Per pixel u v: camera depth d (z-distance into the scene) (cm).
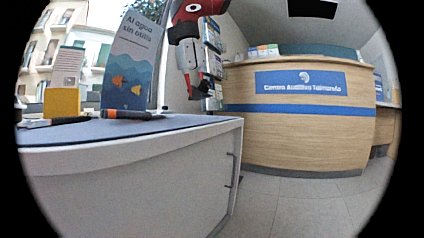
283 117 80.4
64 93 13.8
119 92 32.2
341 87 45.4
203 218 25.9
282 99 80.4
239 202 58.7
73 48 14.5
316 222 19.9
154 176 14.7
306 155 66.9
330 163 50.9
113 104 30.8
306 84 66.6
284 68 77.0
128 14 23.4
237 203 57.9
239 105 102.9
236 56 110.4
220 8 25.8
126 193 10.3
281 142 81.2
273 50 86.9
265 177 84.8
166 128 15.9
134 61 34.4
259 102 92.3
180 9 23.8
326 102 56.6
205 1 23.4
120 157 8.7
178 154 19.0
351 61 30.9
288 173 77.0
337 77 46.9
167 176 16.7
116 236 5.8
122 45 27.5
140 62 36.9
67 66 14.4
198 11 25.1
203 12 26.8
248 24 195.6
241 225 38.8
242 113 101.9
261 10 141.9
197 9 24.0
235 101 105.5
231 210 41.5
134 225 9.5
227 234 33.6
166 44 73.0
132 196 11.0
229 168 38.9
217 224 35.3
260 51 94.7
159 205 14.5
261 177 86.0
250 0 122.1
